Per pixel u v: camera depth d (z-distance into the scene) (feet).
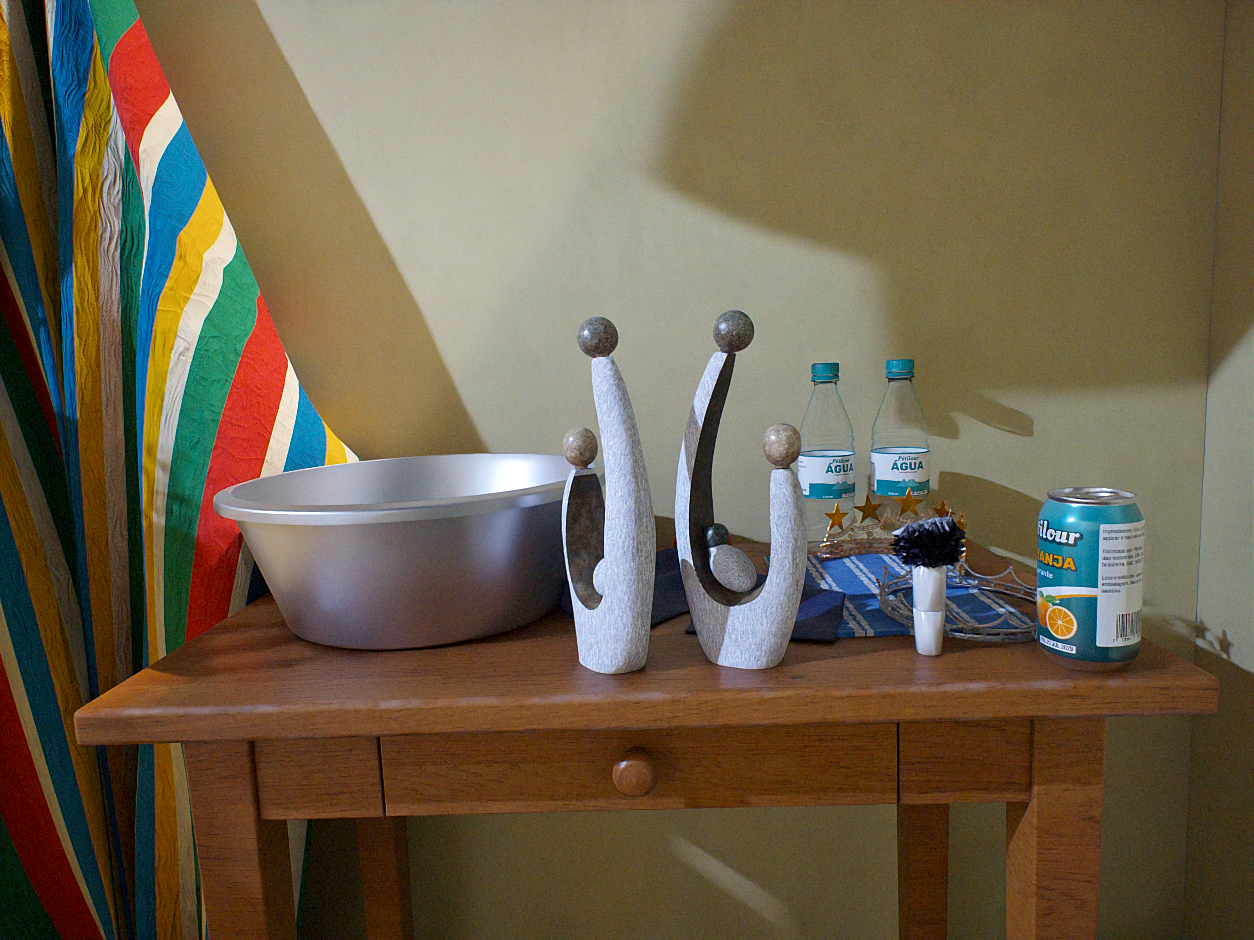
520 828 3.669
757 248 3.310
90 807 3.300
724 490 3.442
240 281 3.070
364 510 2.026
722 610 2.025
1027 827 2.105
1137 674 1.875
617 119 3.263
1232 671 3.248
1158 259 3.266
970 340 3.330
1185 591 3.435
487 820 3.670
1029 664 1.960
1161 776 3.542
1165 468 3.371
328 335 3.411
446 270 3.361
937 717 1.874
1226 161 3.169
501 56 3.246
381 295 3.383
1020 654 2.026
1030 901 2.110
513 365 3.403
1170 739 3.519
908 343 3.339
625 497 1.901
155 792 3.239
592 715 1.899
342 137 3.306
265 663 2.203
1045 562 1.935
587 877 3.690
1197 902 3.524
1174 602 3.442
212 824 2.140
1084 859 2.077
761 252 3.311
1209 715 3.395
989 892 3.637
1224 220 3.192
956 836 3.608
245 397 2.925
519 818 3.663
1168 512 3.394
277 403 3.002
